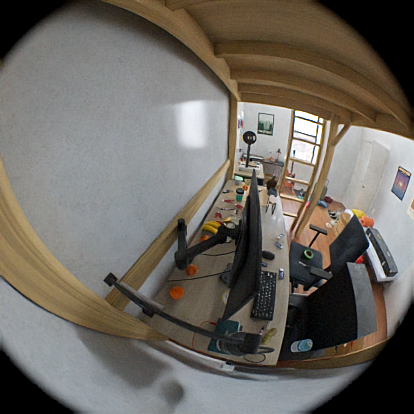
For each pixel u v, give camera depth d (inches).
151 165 17.67
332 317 10.84
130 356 6.86
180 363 11.65
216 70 18.56
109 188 12.39
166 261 27.96
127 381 2.58
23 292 2.35
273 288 22.14
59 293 4.99
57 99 4.58
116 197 13.50
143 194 17.58
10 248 2.26
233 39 10.72
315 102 26.36
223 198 55.21
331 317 11.12
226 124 51.22
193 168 30.58
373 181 41.40
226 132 53.67
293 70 15.54
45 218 6.47
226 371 12.60
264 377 8.49
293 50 7.81
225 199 54.52
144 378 3.85
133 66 8.96
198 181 35.24
